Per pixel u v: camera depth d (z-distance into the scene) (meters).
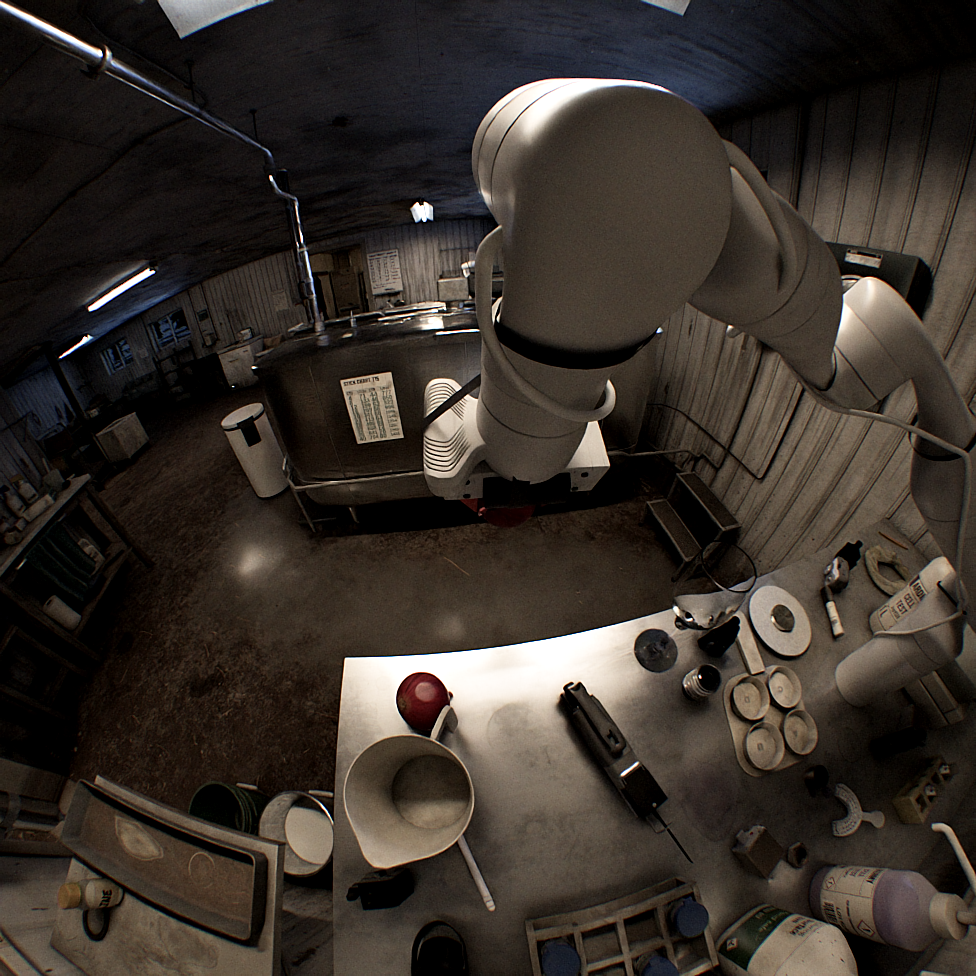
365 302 6.971
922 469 0.116
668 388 1.733
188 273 2.798
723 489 1.372
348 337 1.176
